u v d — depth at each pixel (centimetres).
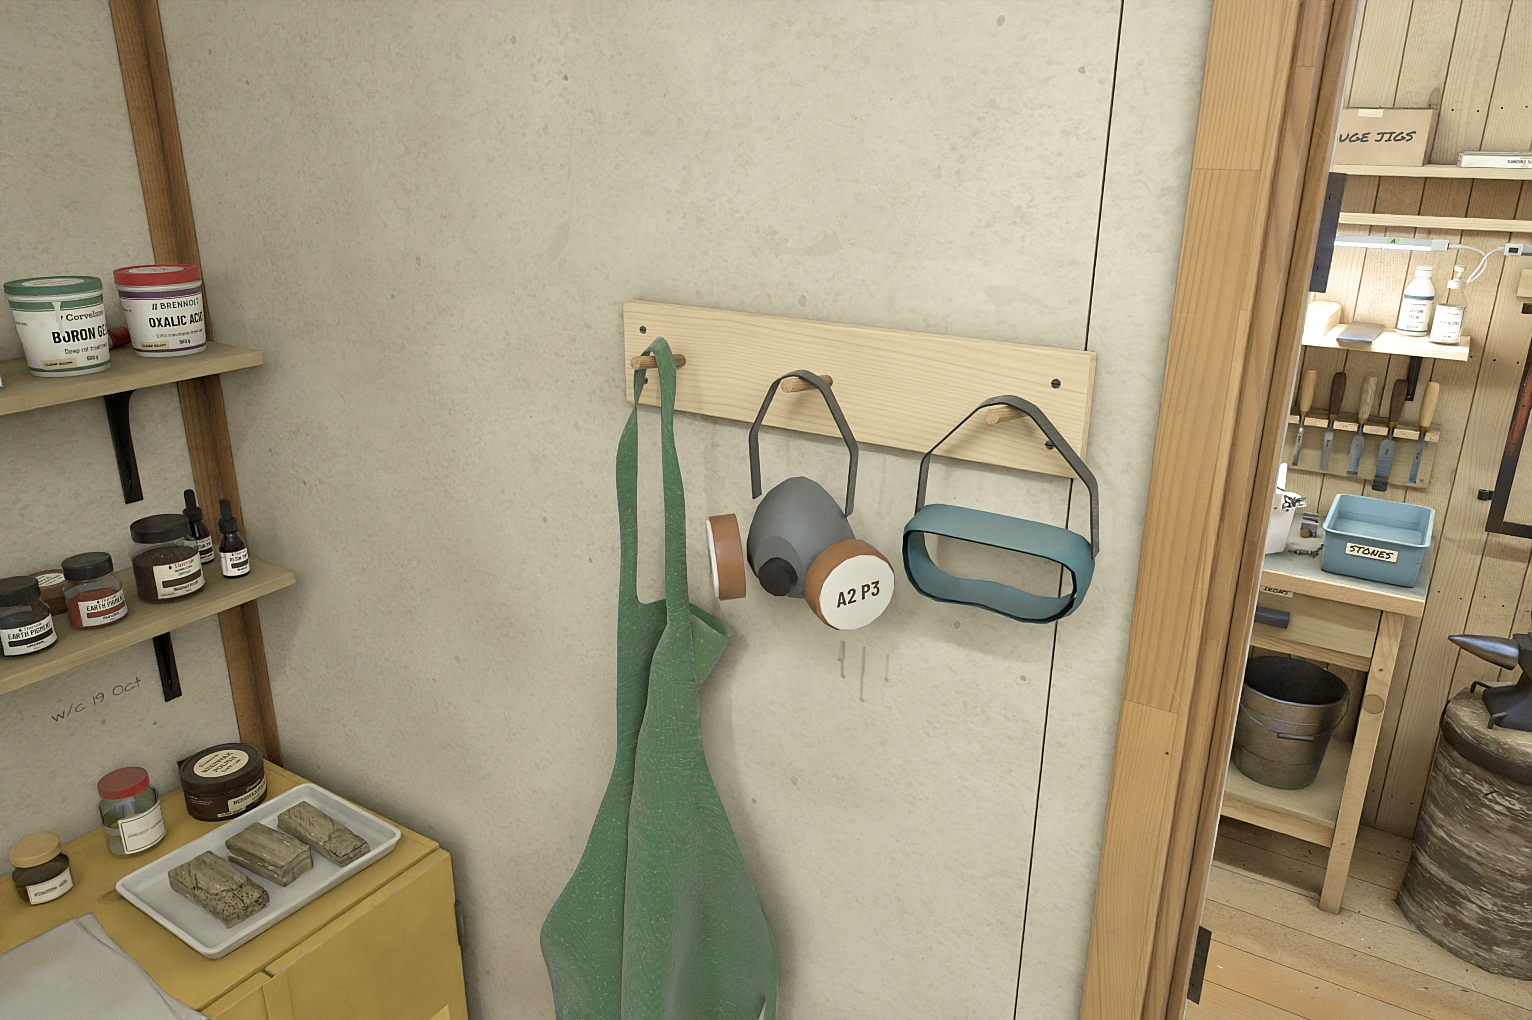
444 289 122.2
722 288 102.4
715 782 121.4
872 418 95.7
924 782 106.1
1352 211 263.4
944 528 87.1
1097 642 92.3
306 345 138.3
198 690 161.0
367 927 137.2
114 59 135.3
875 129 90.0
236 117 132.9
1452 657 279.4
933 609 100.0
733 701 116.5
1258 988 245.8
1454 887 254.5
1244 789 275.8
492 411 123.6
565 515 122.1
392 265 125.6
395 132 119.3
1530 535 257.9
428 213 120.1
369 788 159.9
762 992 123.4
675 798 113.1
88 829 150.7
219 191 138.8
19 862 134.7
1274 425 83.3
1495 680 275.6
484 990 158.8
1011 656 97.1
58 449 138.3
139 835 144.7
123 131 137.8
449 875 148.1
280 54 125.6
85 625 129.9
